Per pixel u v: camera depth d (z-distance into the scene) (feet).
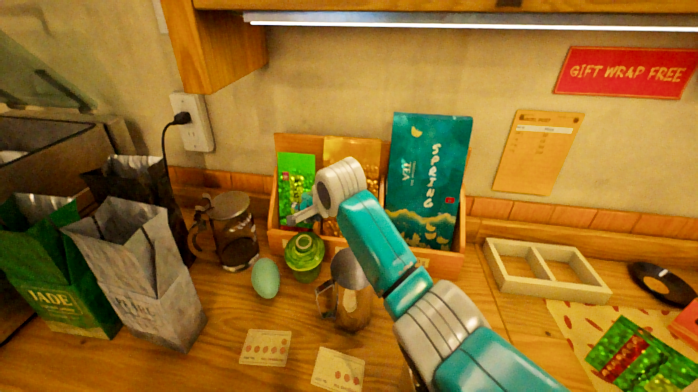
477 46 1.575
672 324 1.541
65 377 1.361
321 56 1.748
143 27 1.854
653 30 1.408
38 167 1.550
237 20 1.370
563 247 1.932
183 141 2.117
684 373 1.106
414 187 1.780
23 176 1.486
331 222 1.962
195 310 1.476
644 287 1.795
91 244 1.151
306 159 1.865
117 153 2.052
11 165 1.435
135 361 1.422
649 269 1.883
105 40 1.946
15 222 1.331
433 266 1.800
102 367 1.399
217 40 1.213
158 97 2.096
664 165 1.711
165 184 1.662
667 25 0.896
